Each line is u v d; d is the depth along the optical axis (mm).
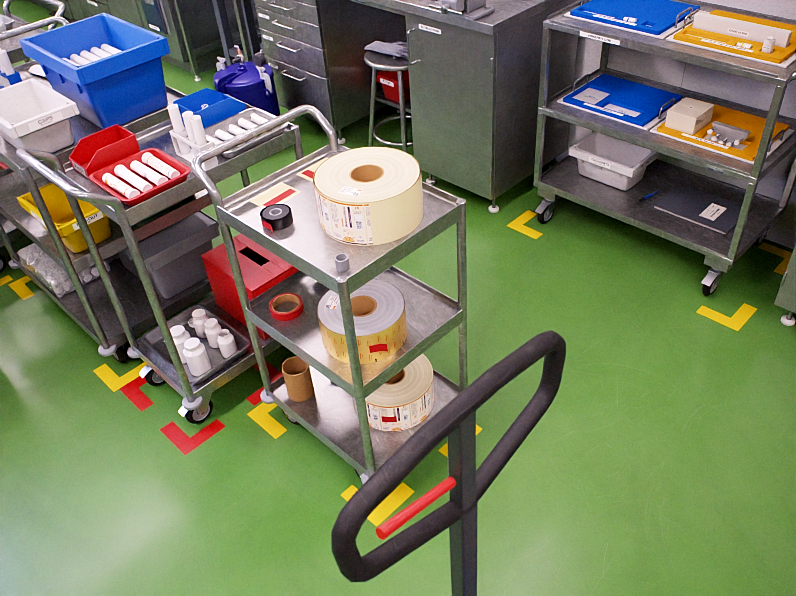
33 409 2535
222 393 2532
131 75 2200
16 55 2804
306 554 2036
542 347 920
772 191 2919
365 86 3779
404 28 3804
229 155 2034
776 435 2236
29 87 2256
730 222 2732
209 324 2412
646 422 2308
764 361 2473
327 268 1629
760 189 2952
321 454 2300
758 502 2064
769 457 2177
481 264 2988
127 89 2214
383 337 1838
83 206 2502
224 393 2531
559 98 2905
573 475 2175
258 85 3625
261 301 2096
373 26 3642
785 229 2959
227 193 3557
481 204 3329
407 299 2060
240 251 2616
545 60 2720
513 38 2780
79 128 2266
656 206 2847
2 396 2594
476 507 980
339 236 1694
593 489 2134
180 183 1923
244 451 2330
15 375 2673
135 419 2467
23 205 2378
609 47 3014
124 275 2818
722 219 2750
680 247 2984
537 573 1946
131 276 2810
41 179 2741
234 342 2404
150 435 2408
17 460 2366
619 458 2211
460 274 1902
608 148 3092
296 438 2356
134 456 2345
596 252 2997
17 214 2559
